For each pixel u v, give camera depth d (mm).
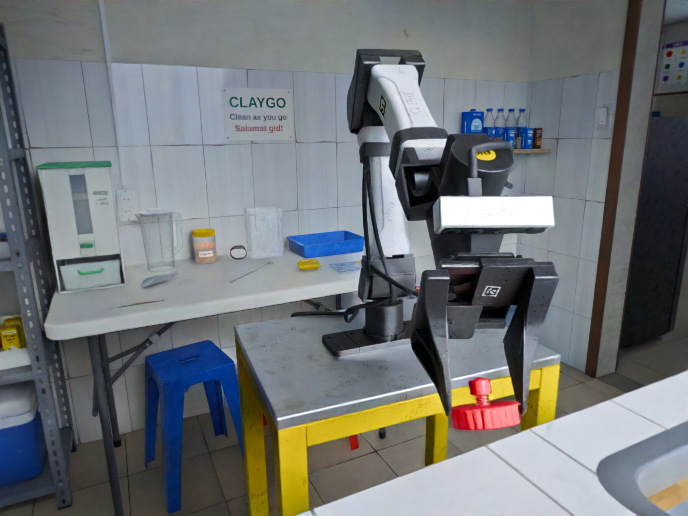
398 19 2217
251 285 1625
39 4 1629
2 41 1542
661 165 2535
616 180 2233
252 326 865
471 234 397
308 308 2329
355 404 616
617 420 554
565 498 436
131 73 1790
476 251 404
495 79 2532
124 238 1900
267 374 688
